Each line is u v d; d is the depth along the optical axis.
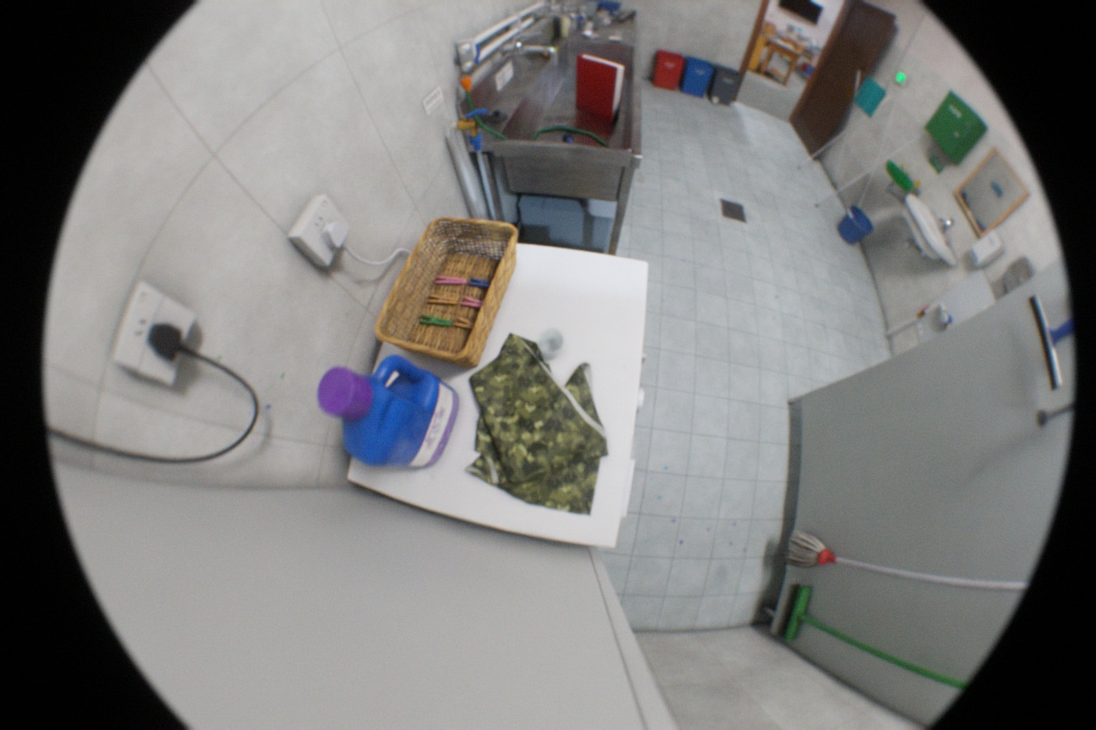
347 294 0.510
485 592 0.290
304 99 0.243
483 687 0.130
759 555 1.166
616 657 0.189
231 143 0.168
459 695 0.116
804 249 1.727
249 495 0.276
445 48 0.491
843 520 0.801
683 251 1.686
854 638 0.469
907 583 0.383
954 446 0.379
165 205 0.113
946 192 0.712
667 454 1.345
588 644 0.210
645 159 1.968
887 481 0.638
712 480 1.299
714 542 1.207
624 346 0.598
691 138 2.101
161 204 0.107
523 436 0.529
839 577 0.698
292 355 0.394
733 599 1.104
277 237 0.310
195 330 0.204
